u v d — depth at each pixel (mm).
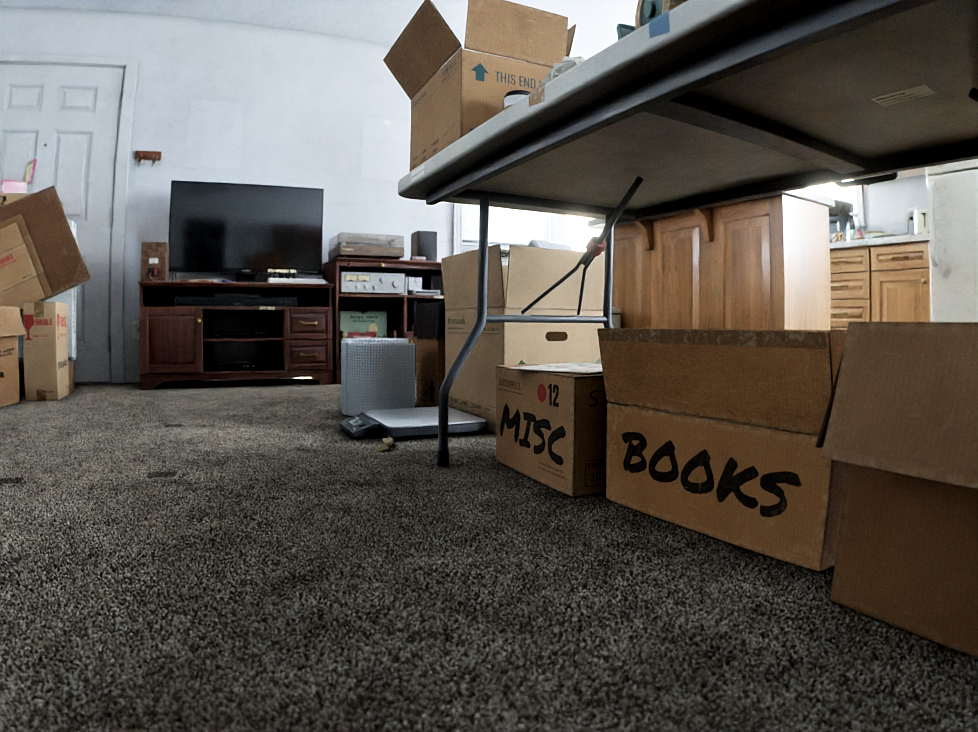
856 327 649
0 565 704
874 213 3803
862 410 613
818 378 761
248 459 1508
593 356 2058
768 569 802
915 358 569
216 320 3657
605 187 1445
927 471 523
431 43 1284
